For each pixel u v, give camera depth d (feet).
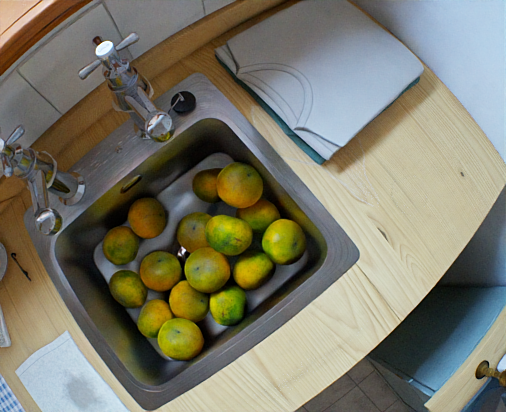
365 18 1.722
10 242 1.569
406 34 1.739
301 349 1.414
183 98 1.622
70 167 1.661
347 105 1.560
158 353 1.891
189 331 1.625
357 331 1.422
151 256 1.872
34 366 1.376
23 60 1.039
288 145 1.646
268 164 1.620
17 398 1.326
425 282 1.459
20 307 1.477
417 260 1.488
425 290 1.449
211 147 2.093
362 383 3.935
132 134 1.682
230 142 1.913
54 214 1.067
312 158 1.600
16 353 1.406
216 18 1.653
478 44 1.253
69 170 1.650
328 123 1.543
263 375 1.389
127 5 1.207
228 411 1.345
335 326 1.434
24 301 1.486
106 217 1.859
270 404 1.349
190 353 1.563
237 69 1.648
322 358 1.398
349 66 1.632
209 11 1.613
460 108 1.688
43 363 1.385
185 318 1.754
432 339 2.569
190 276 1.729
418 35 1.650
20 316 1.464
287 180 1.597
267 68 1.648
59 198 1.586
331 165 1.616
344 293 1.469
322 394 3.929
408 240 1.514
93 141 1.691
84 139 1.697
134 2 1.218
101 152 1.666
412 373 2.326
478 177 1.578
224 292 1.764
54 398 1.333
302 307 1.456
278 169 1.611
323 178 1.601
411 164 1.607
